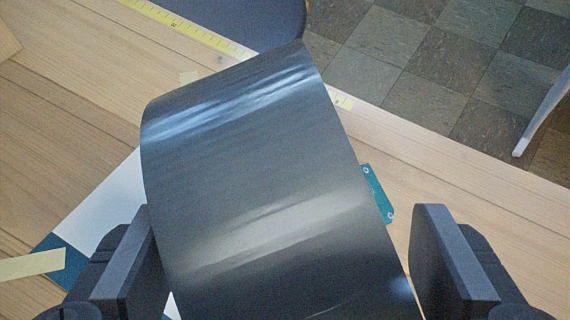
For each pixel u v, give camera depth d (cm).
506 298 9.9
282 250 10.5
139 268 10.2
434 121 155.4
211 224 10.8
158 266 11.6
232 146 11.3
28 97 48.7
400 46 171.6
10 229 41.8
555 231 40.9
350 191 10.4
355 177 10.5
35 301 38.8
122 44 52.1
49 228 41.8
